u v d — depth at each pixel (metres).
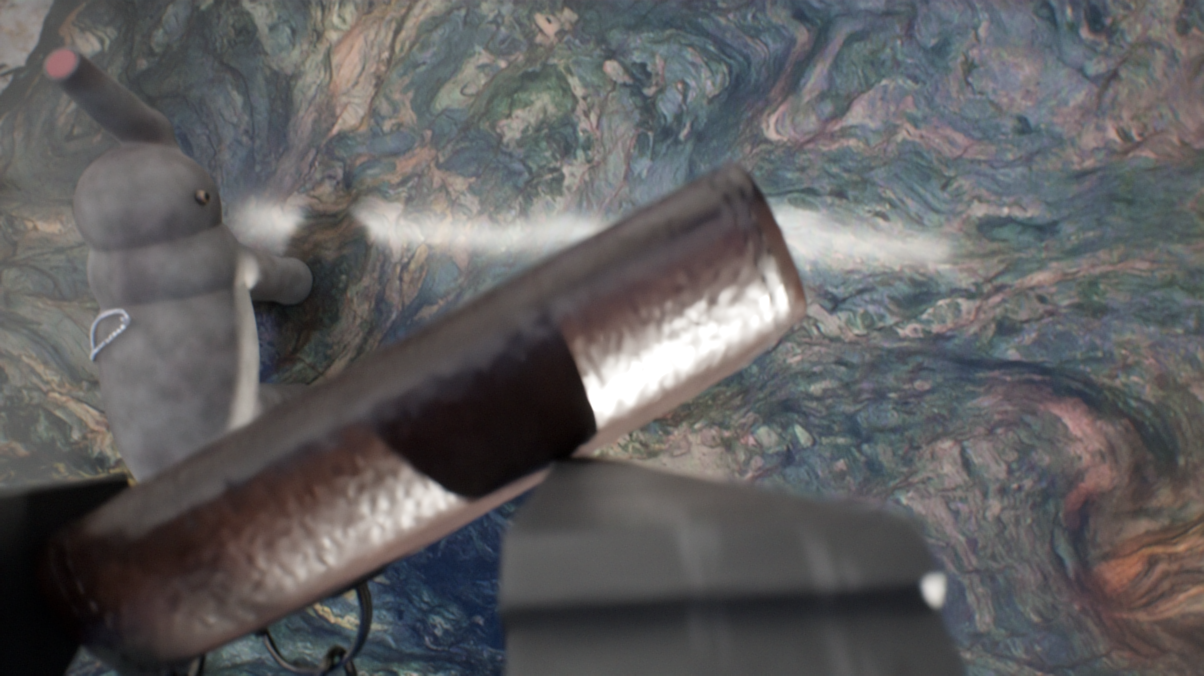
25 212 0.376
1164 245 0.313
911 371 0.324
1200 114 0.313
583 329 0.116
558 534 0.053
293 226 0.359
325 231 0.357
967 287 0.322
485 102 0.350
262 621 0.125
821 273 0.329
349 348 0.354
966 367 0.321
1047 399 0.317
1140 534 0.311
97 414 0.369
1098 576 0.312
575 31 0.345
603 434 0.136
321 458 0.115
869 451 0.325
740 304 0.120
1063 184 0.318
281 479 0.114
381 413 0.115
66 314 0.372
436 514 0.123
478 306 0.119
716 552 0.052
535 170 0.346
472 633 0.343
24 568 0.114
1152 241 0.313
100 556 0.114
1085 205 0.317
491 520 0.344
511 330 0.115
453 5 0.353
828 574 0.050
